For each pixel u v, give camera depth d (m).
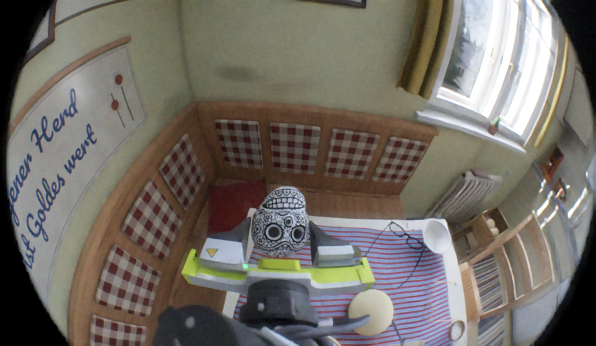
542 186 0.553
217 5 0.471
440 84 0.635
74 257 0.147
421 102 0.672
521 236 0.720
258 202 0.870
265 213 0.213
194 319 0.051
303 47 0.591
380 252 0.467
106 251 0.266
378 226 0.534
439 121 0.678
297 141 0.814
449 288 0.347
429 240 0.482
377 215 0.935
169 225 0.585
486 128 0.736
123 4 0.199
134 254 0.385
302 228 0.221
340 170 0.912
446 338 0.222
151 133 0.528
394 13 0.450
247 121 0.773
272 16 0.513
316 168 0.949
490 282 0.771
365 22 0.497
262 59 0.632
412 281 0.389
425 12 0.372
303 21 0.522
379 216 0.930
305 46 0.588
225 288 0.135
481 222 0.743
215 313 0.054
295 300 0.113
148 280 0.405
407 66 0.541
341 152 0.833
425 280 0.385
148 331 0.305
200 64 0.644
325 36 0.554
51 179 0.115
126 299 0.267
